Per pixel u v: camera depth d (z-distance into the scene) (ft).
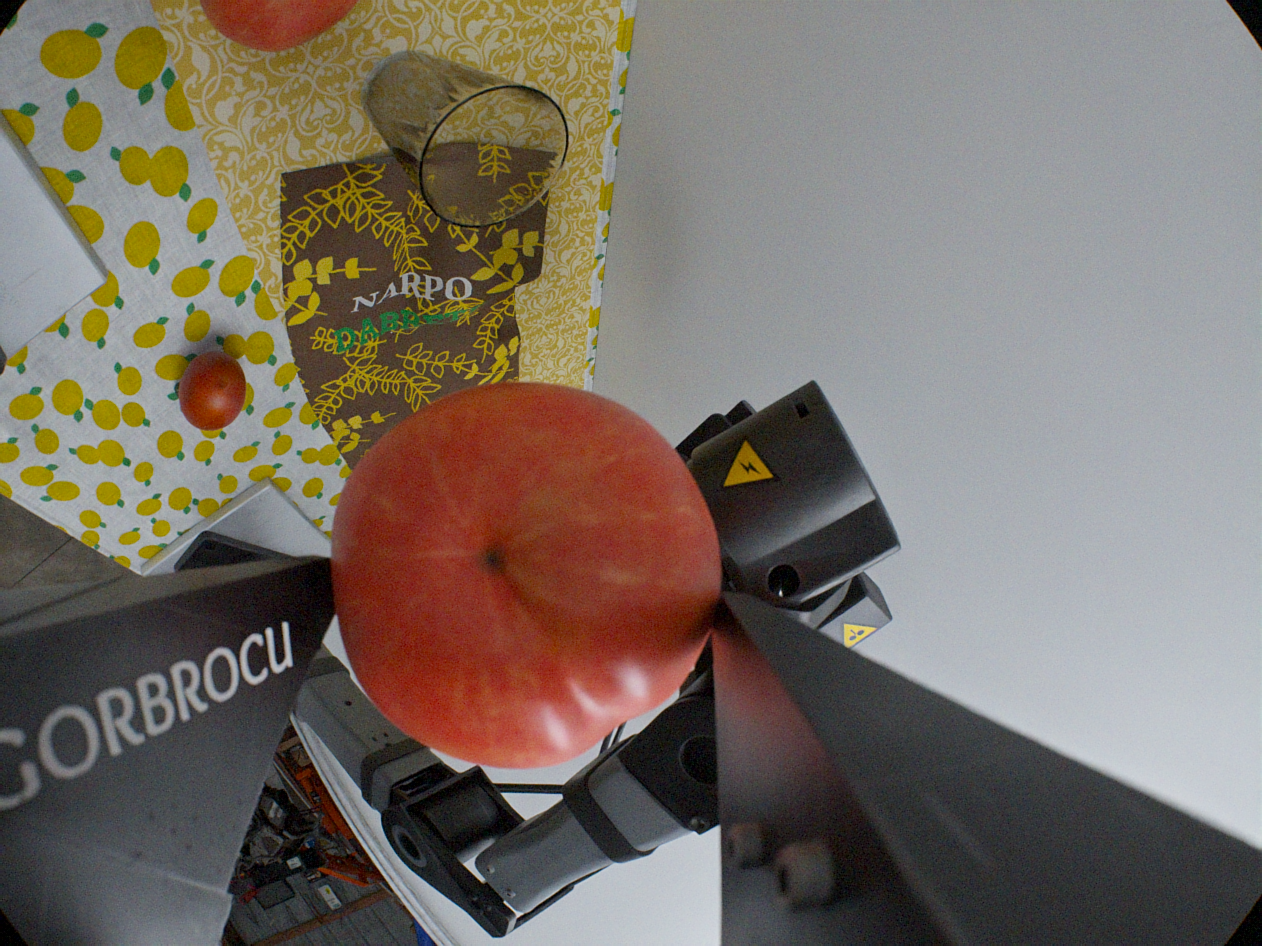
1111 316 0.487
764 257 1.090
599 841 0.649
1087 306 0.518
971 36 0.422
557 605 0.245
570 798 0.679
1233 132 0.209
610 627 0.246
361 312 1.176
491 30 0.756
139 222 0.568
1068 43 0.316
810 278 1.013
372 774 0.973
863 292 0.915
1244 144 0.205
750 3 0.669
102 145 0.409
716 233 1.173
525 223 1.197
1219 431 0.375
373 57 0.662
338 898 9.735
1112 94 0.311
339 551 0.267
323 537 1.746
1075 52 0.317
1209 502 0.417
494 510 0.257
